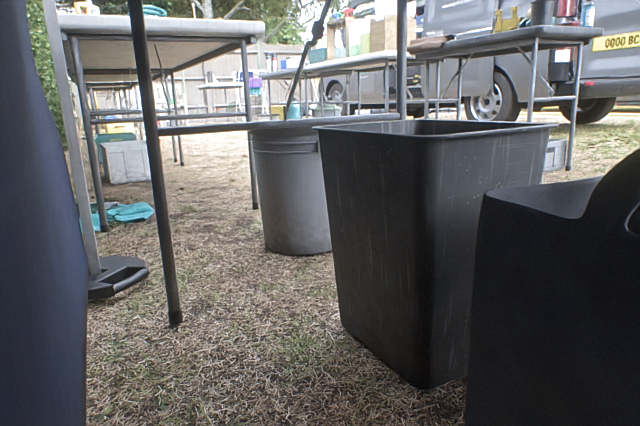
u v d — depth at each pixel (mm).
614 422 377
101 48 1961
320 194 1290
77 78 1519
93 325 960
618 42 3644
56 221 756
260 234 1559
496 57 4592
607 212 420
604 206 425
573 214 579
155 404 704
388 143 635
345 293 860
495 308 490
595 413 392
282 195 1289
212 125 901
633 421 364
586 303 410
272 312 990
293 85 920
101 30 1496
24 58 747
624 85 4329
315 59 3895
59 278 645
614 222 411
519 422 479
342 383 733
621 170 429
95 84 4614
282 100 11699
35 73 961
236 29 1651
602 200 429
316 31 810
